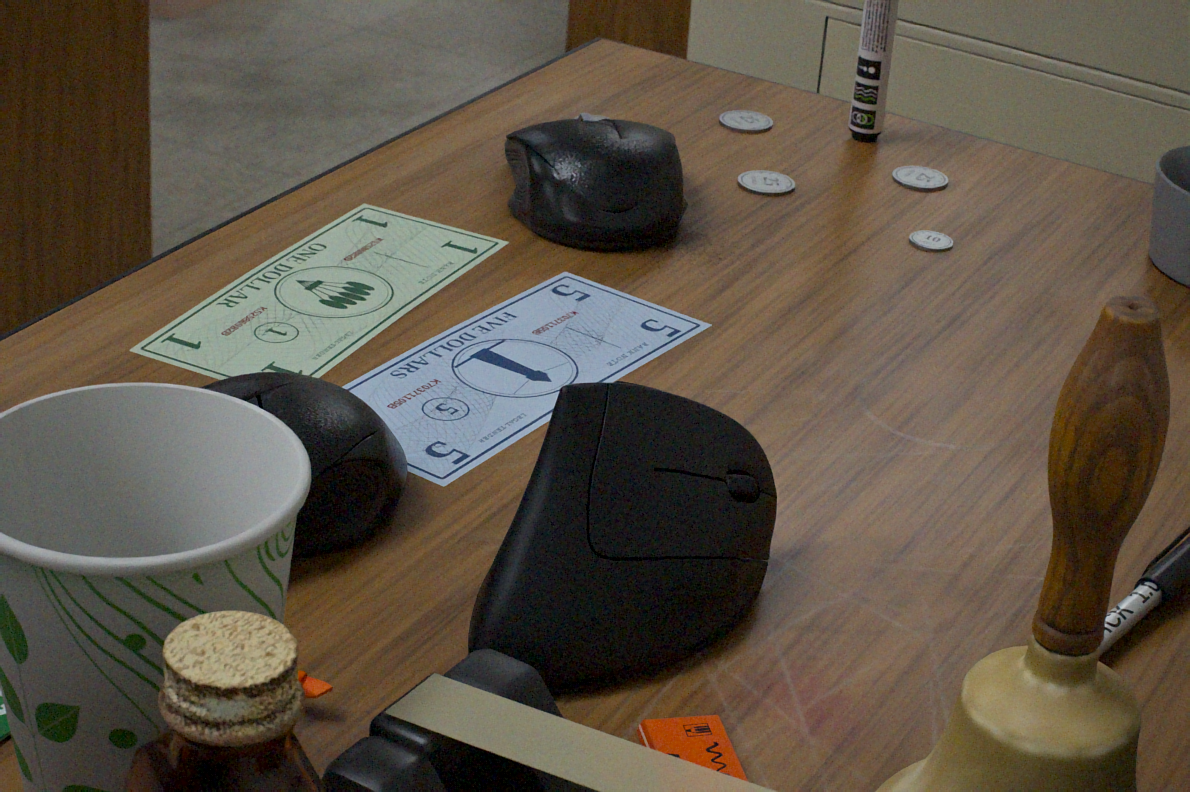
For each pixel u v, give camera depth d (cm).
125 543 52.5
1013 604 65.6
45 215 259.6
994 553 68.1
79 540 51.9
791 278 85.1
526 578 59.2
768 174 93.9
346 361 76.4
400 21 386.6
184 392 51.1
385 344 77.7
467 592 64.1
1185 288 87.1
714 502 62.3
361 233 85.7
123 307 78.9
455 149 94.4
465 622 62.8
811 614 64.4
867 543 68.1
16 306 259.9
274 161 325.9
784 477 71.4
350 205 88.3
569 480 59.7
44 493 50.9
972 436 74.8
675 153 87.7
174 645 42.1
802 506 69.9
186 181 317.2
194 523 52.3
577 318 80.4
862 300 83.8
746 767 57.7
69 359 75.0
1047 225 91.8
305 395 66.4
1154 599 64.8
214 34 374.5
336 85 356.0
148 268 81.9
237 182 318.1
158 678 46.5
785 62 146.4
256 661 41.8
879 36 96.0
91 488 51.6
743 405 75.6
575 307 81.2
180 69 358.3
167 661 41.6
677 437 62.1
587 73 104.0
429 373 75.7
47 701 47.1
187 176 318.8
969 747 51.8
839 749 58.6
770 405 75.7
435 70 365.4
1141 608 64.3
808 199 92.2
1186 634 64.7
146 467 51.8
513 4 399.3
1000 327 82.6
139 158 272.3
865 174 95.2
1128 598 64.5
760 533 64.1
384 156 93.1
